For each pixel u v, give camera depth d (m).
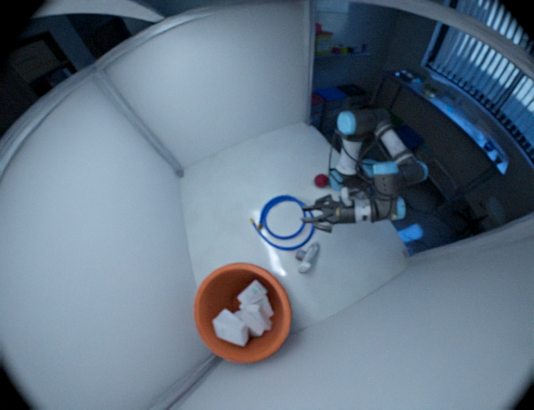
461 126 0.768
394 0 0.140
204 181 0.872
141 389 0.170
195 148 0.863
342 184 0.556
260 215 0.720
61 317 0.114
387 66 1.465
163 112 0.593
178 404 0.193
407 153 0.333
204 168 0.917
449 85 0.886
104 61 0.265
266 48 0.519
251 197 0.788
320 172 0.804
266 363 0.352
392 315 0.303
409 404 0.076
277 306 0.527
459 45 0.522
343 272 0.594
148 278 0.389
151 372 0.222
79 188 0.242
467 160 1.111
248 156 0.910
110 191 0.351
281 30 0.457
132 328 0.253
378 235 0.634
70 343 0.105
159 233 0.538
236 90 0.662
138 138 0.566
